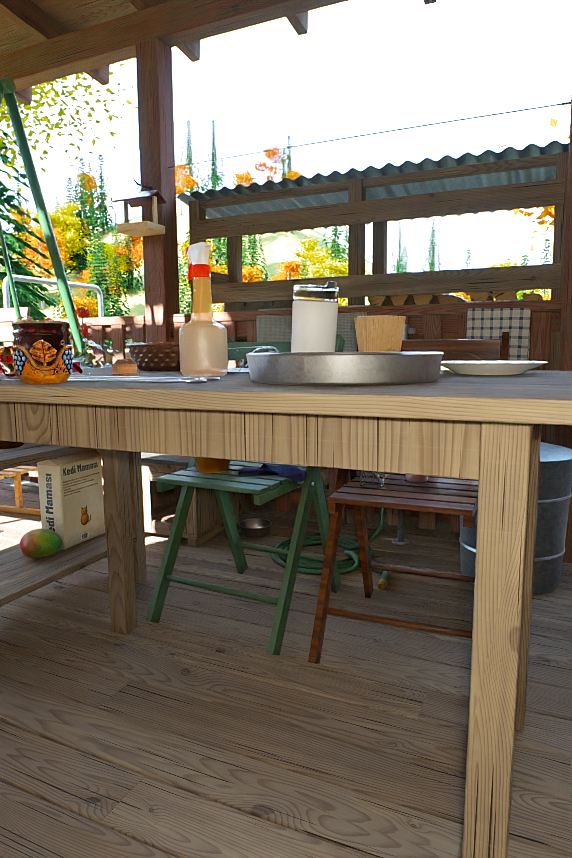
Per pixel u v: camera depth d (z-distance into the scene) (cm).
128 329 288.4
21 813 99.7
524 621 116.9
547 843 92.5
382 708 128.8
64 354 90.2
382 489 146.5
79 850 92.2
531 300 210.4
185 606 181.1
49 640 160.3
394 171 240.6
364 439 71.4
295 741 118.2
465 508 127.8
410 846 92.5
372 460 71.4
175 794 104.1
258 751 115.3
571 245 199.8
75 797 103.4
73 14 283.0
